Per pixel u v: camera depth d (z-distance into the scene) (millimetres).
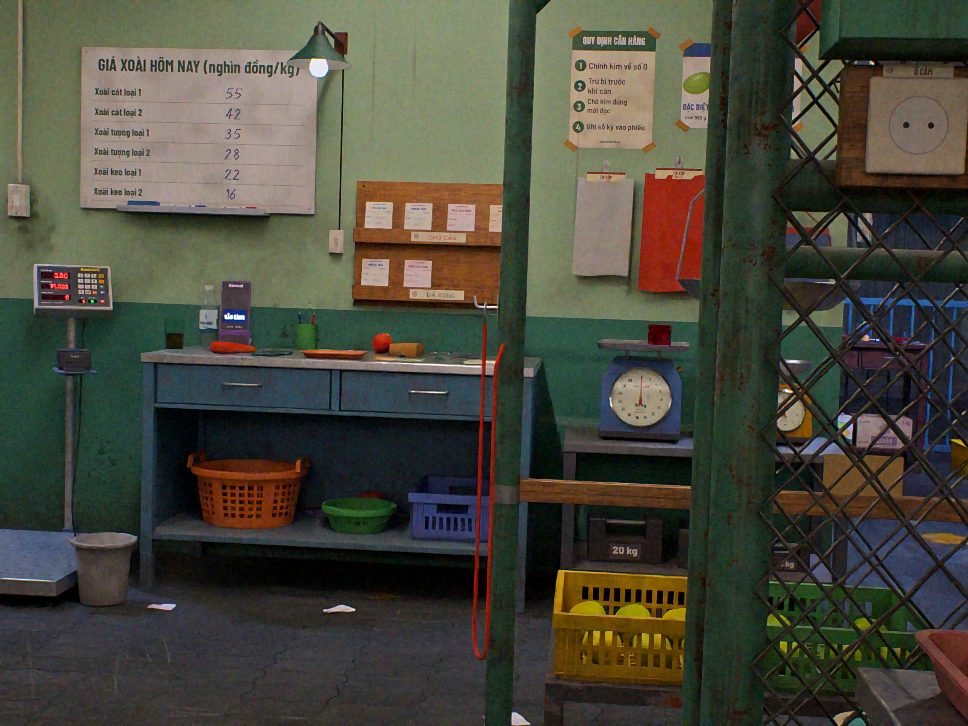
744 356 1149
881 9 1018
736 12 1147
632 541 4201
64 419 4727
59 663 3346
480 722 3001
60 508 4752
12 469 4759
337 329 4609
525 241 2399
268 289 4625
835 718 1795
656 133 4458
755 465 1154
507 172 2388
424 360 4155
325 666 3393
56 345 4711
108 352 4695
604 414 4170
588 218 4460
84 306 4499
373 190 4553
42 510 4759
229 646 3547
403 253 4558
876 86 1077
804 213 4429
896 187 1095
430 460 4580
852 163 1095
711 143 1217
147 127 4605
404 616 3922
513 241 2390
